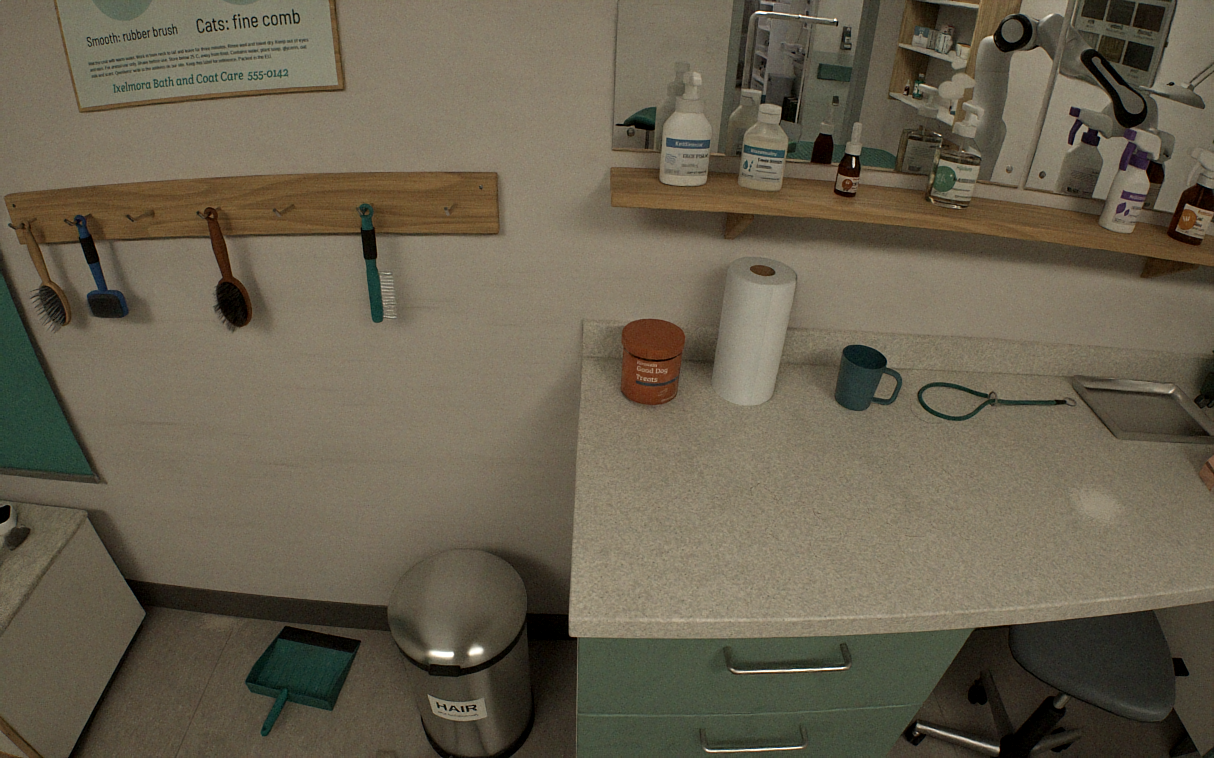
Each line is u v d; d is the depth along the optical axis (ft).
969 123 2.845
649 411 3.436
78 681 4.253
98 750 4.241
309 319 3.762
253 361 3.928
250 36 2.806
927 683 2.814
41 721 3.792
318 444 4.319
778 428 3.357
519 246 3.520
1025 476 3.086
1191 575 2.495
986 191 3.304
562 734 4.841
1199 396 3.706
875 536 2.733
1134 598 2.419
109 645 4.681
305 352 3.894
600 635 2.406
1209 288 3.596
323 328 3.799
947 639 2.602
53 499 4.698
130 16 2.690
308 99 3.031
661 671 2.668
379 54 2.923
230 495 4.614
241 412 4.161
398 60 2.944
